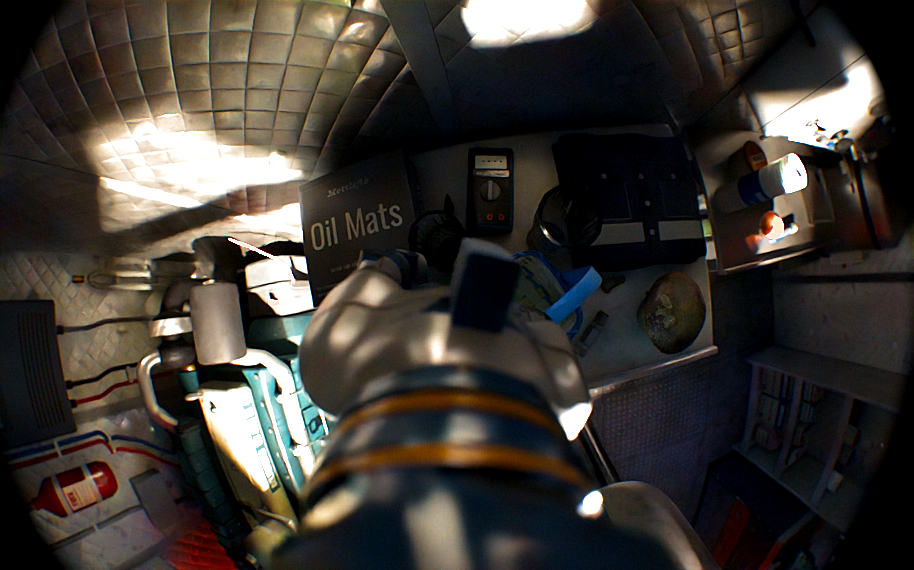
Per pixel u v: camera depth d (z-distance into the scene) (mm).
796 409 583
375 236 472
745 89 259
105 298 549
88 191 257
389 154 470
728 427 1084
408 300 90
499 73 353
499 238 525
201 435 626
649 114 454
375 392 52
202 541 592
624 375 459
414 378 53
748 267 430
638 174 414
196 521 624
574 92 402
